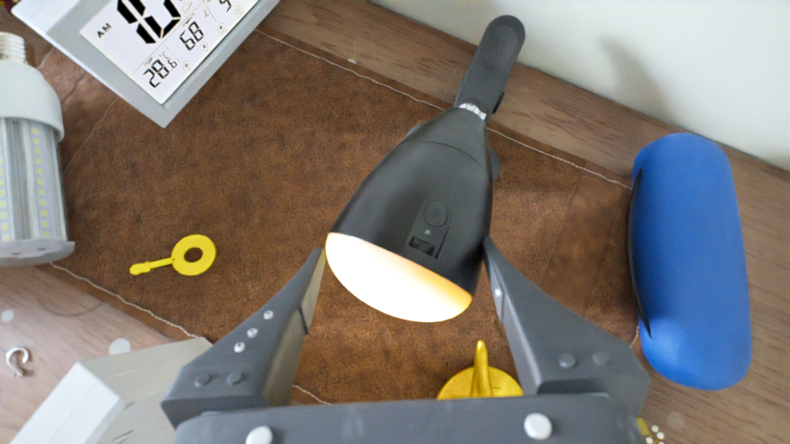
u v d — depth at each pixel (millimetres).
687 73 261
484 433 96
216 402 117
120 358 177
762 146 290
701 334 221
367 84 302
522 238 274
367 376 252
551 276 268
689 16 227
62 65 302
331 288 264
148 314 259
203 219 275
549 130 299
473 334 258
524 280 155
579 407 101
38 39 312
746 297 232
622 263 271
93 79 300
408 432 98
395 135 292
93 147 287
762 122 271
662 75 271
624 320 262
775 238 282
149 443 205
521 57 314
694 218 236
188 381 121
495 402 103
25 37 312
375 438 97
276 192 280
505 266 165
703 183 242
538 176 286
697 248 231
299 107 296
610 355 117
